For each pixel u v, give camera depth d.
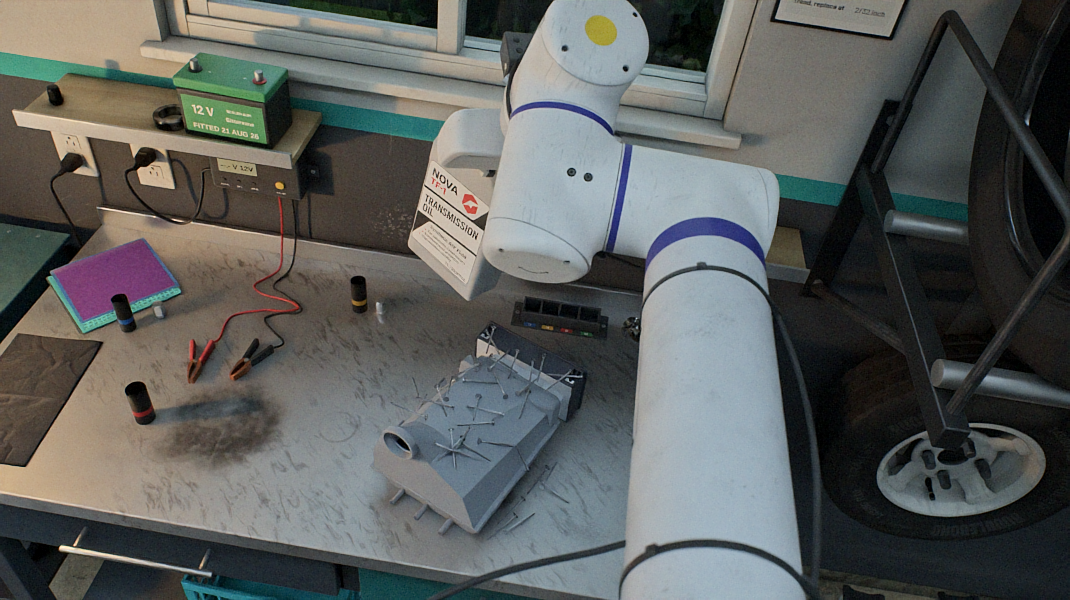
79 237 1.693
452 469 1.153
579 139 0.716
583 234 0.704
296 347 1.452
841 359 1.646
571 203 0.700
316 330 1.487
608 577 1.189
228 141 1.317
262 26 1.353
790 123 1.313
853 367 1.656
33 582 1.497
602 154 0.712
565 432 1.375
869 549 2.076
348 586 1.326
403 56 1.355
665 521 0.434
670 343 0.547
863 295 1.529
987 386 0.948
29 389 1.323
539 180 0.700
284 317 1.503
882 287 1.510
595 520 1.256
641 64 0.721
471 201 1.065
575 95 0.721
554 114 0.719
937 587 2.153
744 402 0.494
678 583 0.400
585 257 0.706
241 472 1.254
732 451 0.461
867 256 1.468
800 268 1.345
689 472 0.452
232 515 1.200
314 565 1.256
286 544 1.178
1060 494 1.490
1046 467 1.457
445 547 1.197
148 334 1.439
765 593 0.395
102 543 1.300
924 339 1.032
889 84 1.248
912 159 1.327
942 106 1.260
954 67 1.217
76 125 1.304
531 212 0.691
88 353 1.391
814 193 1.394
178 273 1.559
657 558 0.420
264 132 1.289
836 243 1.450
